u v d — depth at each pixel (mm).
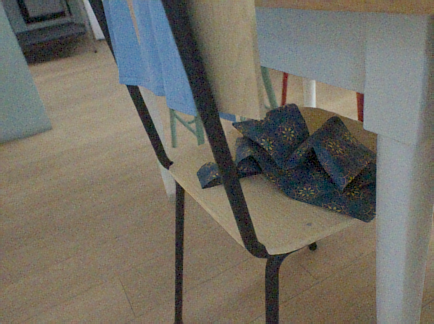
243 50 341
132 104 2533
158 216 1383
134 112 2391
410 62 336
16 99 2220
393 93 361
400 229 427
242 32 333
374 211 520
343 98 2034
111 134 2137
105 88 2971
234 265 1110
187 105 398
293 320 926
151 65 453
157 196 1500
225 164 417
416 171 388
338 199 550
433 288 947
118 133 2133
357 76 413
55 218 1487
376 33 356
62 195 1633
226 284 1054
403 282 461
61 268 1230
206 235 1246
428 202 409
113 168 1772
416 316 490
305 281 1020
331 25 421
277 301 530
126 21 490
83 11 4080
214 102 387
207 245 1204
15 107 2232
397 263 451
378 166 418
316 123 788
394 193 410
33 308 1104
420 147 375
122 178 1675
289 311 949
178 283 885
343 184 548
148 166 1732
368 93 387
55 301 1111
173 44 385
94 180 1701
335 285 995
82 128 2292
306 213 543
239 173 648
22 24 5143
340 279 1009
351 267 1037
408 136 363
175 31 344
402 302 477
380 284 487
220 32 351
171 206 1424
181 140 1917
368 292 962
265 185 621
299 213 546
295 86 2315
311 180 607
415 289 467
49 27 4940
